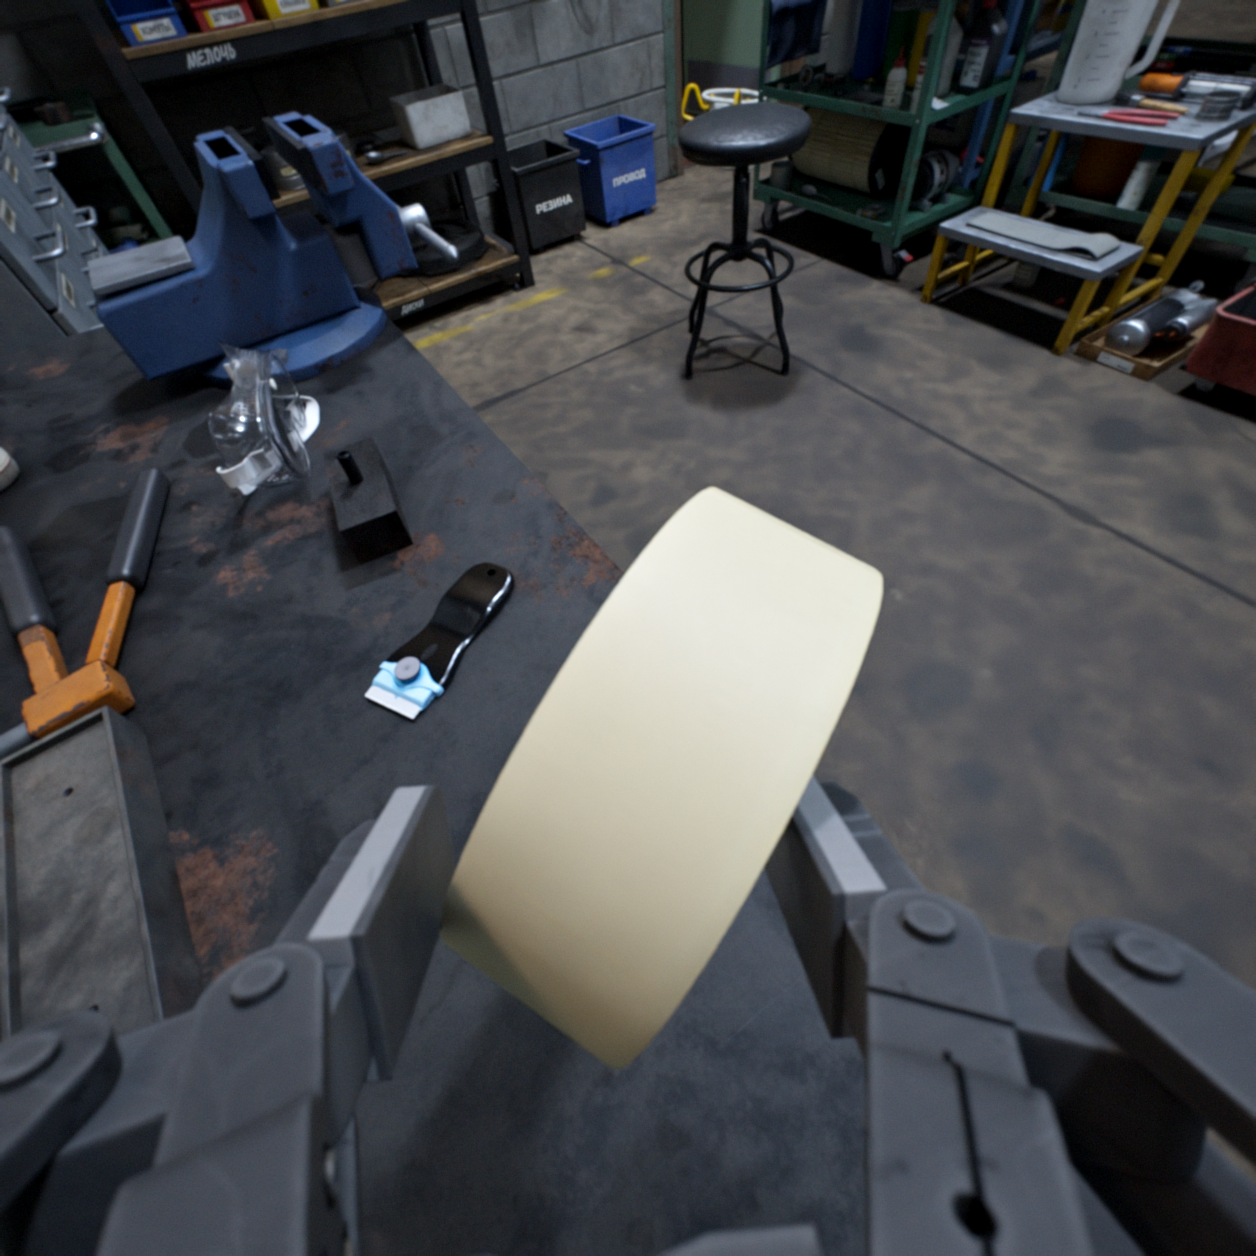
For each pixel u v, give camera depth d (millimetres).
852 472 1756
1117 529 1520
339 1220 53
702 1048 246
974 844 1100
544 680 366
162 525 502
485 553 440
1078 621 1367
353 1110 73
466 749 343
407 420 561
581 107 3001
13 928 280
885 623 1419
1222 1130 51
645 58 3022
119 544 458
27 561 470
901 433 1841
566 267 2859
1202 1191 60
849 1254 208
